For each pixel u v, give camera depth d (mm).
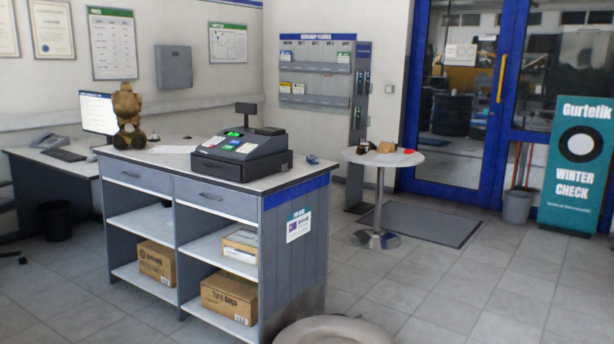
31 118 3434
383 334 2247
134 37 4075
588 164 3807
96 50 3802
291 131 5580
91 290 2841
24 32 3340
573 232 3929
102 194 2751
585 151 3801
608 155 3713
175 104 4540
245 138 2195
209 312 2460
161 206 3046
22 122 3387
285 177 2157
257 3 5353
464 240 3740
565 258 3462
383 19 4603
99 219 3914
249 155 2045
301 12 5153
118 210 2862
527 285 3039
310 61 5197
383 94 4767
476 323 2593
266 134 2189
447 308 2738
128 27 4010
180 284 2488
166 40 4380
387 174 4928
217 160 2092
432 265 3290
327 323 2332
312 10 5064
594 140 3748
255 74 5537
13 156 3398
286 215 2173
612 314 2723
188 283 2538
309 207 2336
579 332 2535
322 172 2347
